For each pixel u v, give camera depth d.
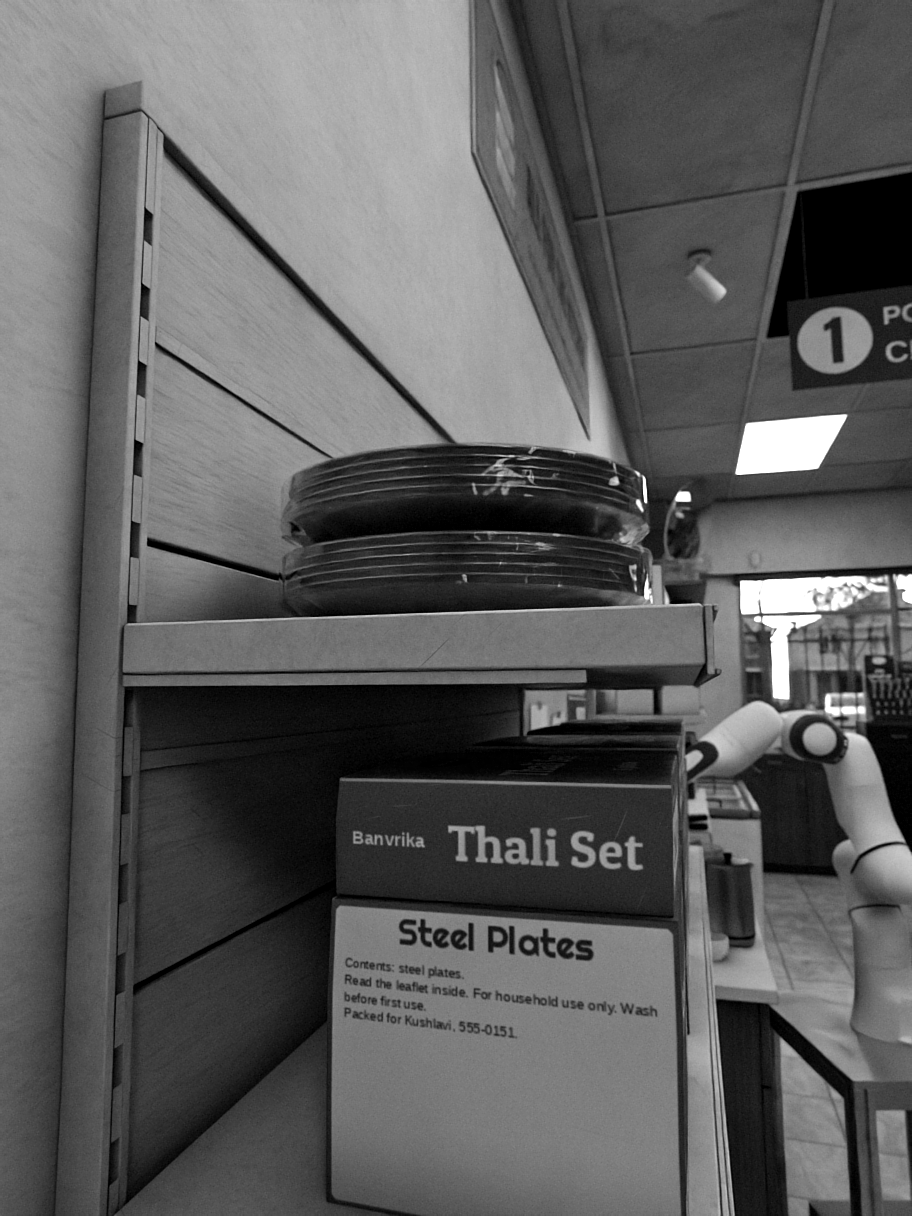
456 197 1.365
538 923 0.434
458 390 1.331
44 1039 0.442
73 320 0.484
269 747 0.644
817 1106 2.705
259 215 0.647
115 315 0.494
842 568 6.595
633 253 3.027
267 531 0.659
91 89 0.505
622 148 2.431
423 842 0.460
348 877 0.472
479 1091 0.433
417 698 1.007
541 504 0.484
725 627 6.922
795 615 6.779
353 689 0.817
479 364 1.479
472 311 1.443
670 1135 0.404
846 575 6.620
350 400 0.835
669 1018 0.409
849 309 2.518
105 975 0.449
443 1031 0.442
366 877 0.469
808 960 4.172
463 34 1.455
